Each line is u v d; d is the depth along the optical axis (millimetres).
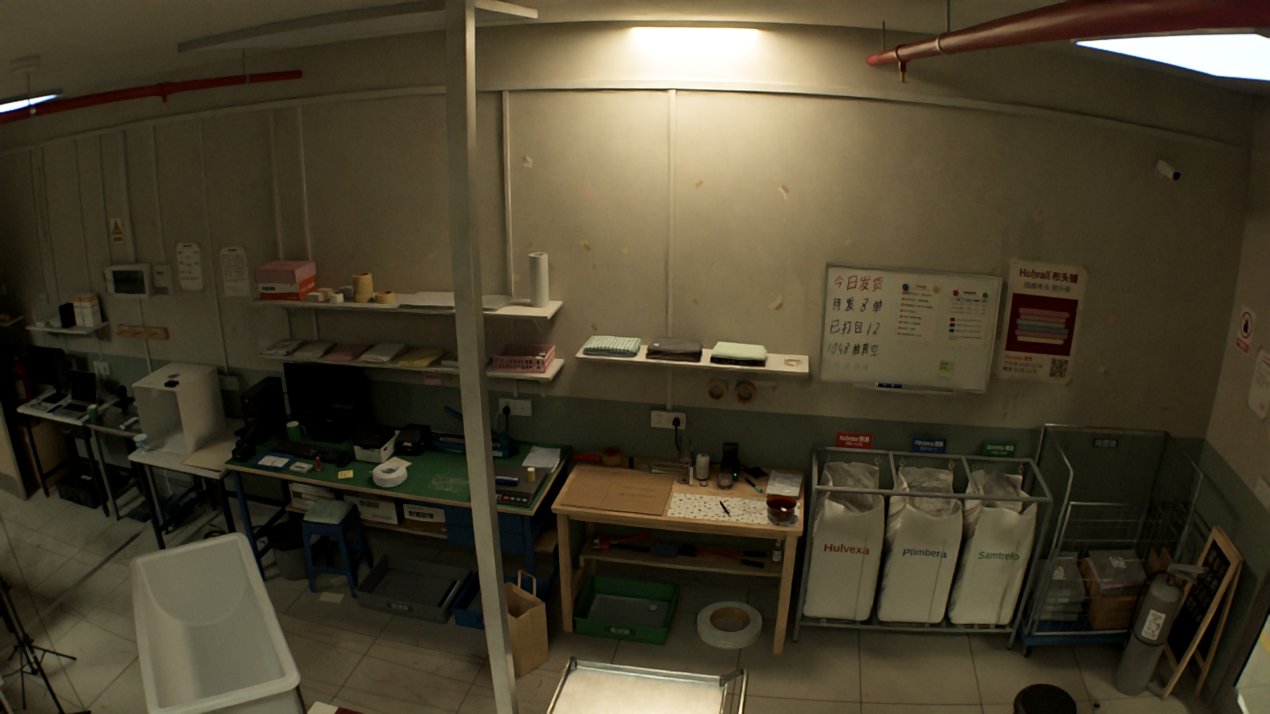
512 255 3981
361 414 4225
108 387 4924
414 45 3709
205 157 4148
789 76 3432
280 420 4351
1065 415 3668
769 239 3704
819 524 3673
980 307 3583
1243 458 3062
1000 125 3294
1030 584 3520
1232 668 2795
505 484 3752
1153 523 3740
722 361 3738
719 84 3490
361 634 3886
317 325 4344
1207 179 3104
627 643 3909
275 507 4887
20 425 4893
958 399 3765
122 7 1348
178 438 4396
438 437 4171
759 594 4286
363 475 3904
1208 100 2972
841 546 3705
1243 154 2987
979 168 3383
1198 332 3359
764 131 3541
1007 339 3614
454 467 4011
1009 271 3507
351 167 3992
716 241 3758
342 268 4197
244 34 2388
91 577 4053
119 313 4675
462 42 1602
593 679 2541
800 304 3776
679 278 3853
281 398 4353
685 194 3712
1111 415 3611
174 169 4218
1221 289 3256
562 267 3951
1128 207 3263
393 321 4239
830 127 3473
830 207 3596
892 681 3543
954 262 3554
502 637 2116
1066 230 3378
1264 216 2898
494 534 2017
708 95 3535
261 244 4255
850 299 3706
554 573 4193
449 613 4050
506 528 3724
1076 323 3508
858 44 3316
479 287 1820
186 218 4310
